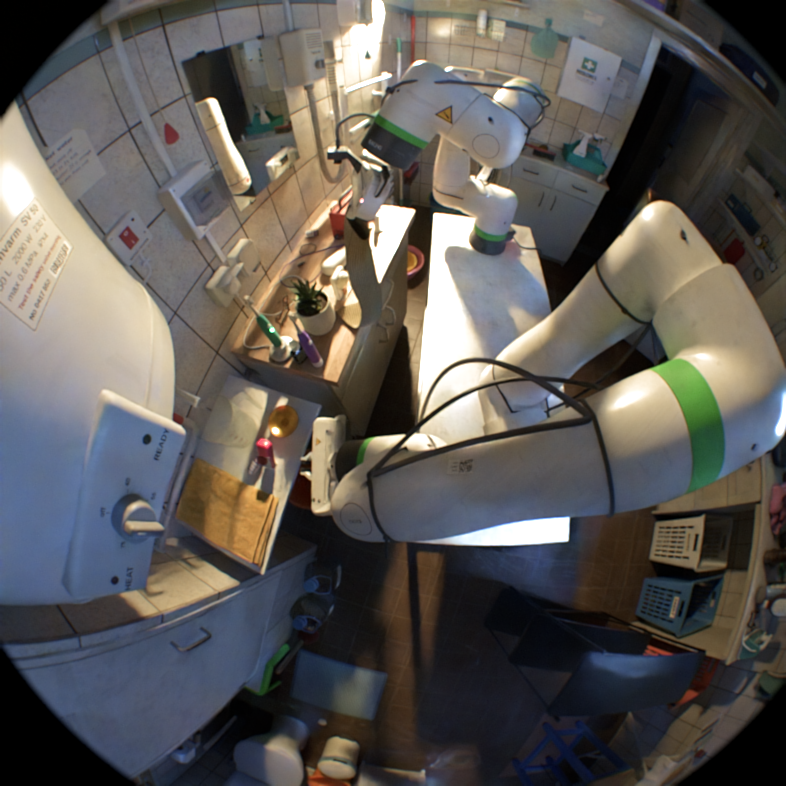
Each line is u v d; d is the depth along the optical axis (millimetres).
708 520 950
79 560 77
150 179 310
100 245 135
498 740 702
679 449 140
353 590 1172
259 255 703
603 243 2229
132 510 125
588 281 296
